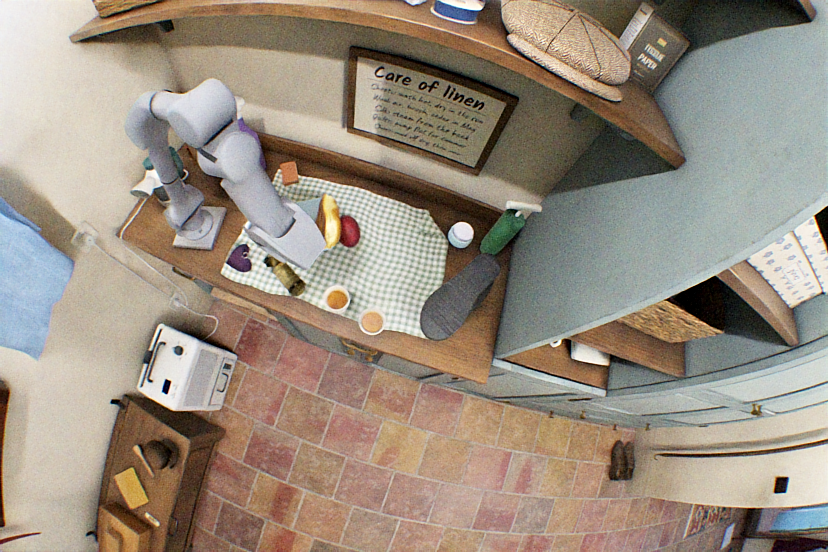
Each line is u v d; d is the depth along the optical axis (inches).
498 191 33.12
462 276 28.30
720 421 31.48
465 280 28.21
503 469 56.07
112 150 23.52
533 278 27.42
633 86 13.10
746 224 6.74
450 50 20.07
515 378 33.76
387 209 35.22
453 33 10.46
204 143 11.41
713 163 8.77
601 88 10.41
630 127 11.01
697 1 7.53
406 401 59.46
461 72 21.65
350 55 22.15
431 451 56.03
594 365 31.65
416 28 10.68
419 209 35.85
